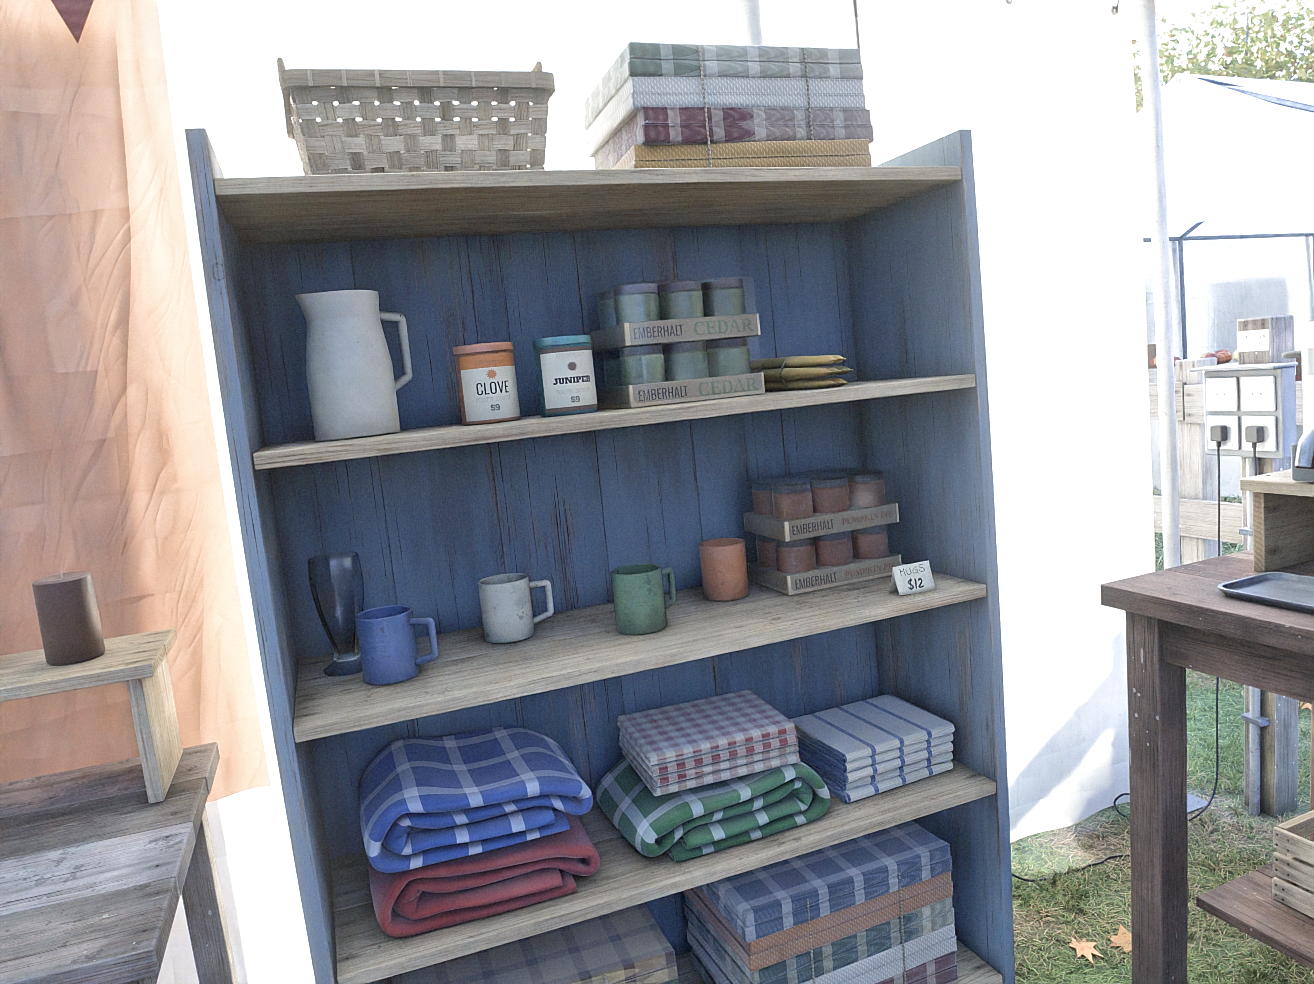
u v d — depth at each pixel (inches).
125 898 38.56
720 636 55.06
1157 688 61.47
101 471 57.12
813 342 70.84
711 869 55.14
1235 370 85.13
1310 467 56.86
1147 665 62.04
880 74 76.46
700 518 68.58
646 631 56.99
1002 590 84.77
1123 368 88.49
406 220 53.81
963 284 59.21
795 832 58.54
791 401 54.62
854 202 62.71
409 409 60.52
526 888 52.70
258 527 44.67
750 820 57.96
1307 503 63.09
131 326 56.92
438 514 61.69
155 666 48.36
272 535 52.18
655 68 52.08
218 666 60.57
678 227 66.24
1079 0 83.92
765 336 69.34
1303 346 58.35
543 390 54.96
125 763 54.75
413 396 60.54
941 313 61.68
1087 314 86.35
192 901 54.58
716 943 62.92
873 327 69.36
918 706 70.29
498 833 51.79
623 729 62.21
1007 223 82.22
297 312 57.61
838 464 72.43
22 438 55.51
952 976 64.06
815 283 70.53
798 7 73.52
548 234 62.92
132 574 58.33
